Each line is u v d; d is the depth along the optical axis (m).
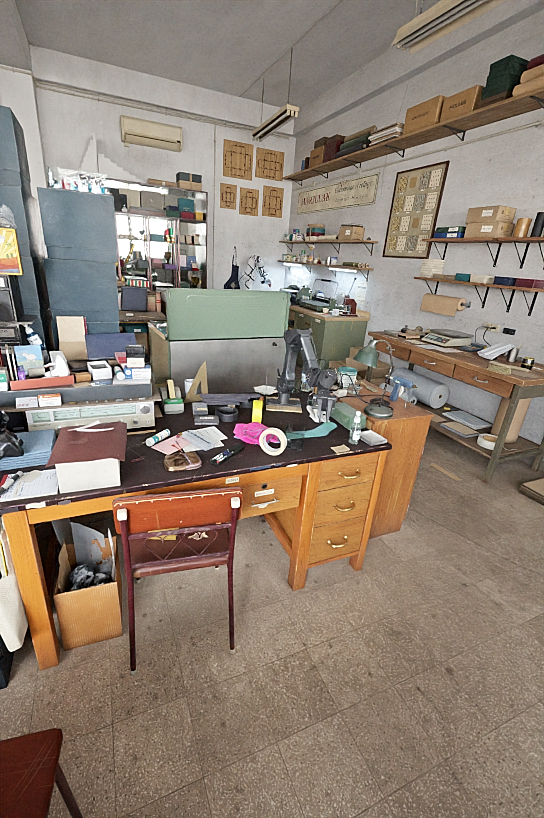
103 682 1.385
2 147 1.575
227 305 2.872
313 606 1.753
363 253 4.974
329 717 1.331
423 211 4.006
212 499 1.235
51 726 1.248
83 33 4.250
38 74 4.702
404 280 4.357
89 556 1.658
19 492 1.162
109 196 1.700
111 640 1.534
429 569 2.021
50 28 4.201
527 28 2.945
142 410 1.584
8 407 1.414
